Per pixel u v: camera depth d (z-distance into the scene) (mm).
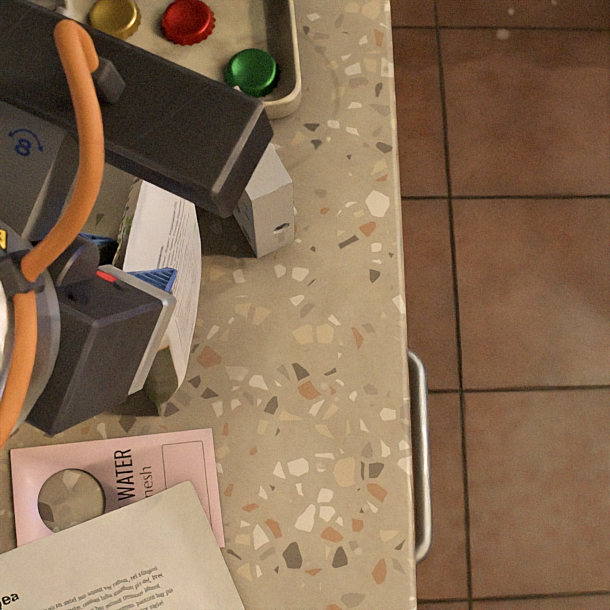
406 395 683
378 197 720
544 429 1559
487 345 1595
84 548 653
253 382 685
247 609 645
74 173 388
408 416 680
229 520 661
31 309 337
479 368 1585
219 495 665
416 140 1689
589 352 1590
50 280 378
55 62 368
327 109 739
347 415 679
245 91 733
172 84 363
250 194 640
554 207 1656
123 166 378
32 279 339
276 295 701
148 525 657
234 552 655
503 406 1569
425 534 736
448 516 1524
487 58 1730
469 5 1759
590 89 1714
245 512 662
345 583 649
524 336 1598
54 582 648
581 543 1511
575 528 1517
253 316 697
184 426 677
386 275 705
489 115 1701
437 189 1665
